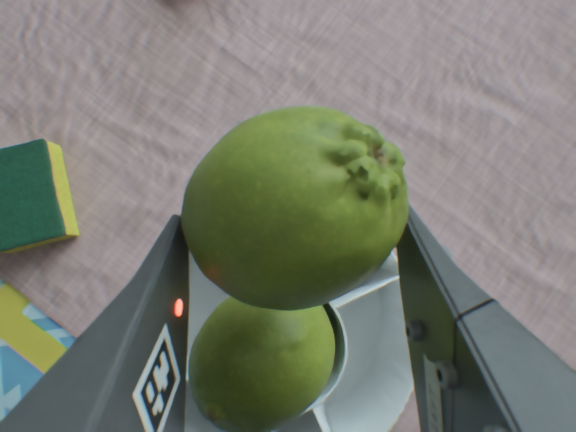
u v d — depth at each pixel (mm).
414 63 337
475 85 336
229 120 331
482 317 83
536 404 69
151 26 338
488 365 75
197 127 330
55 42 335
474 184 328
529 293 321
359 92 334
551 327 318
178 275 114
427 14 342
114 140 328
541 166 331
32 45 335
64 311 315
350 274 95
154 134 329
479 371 75
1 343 314
